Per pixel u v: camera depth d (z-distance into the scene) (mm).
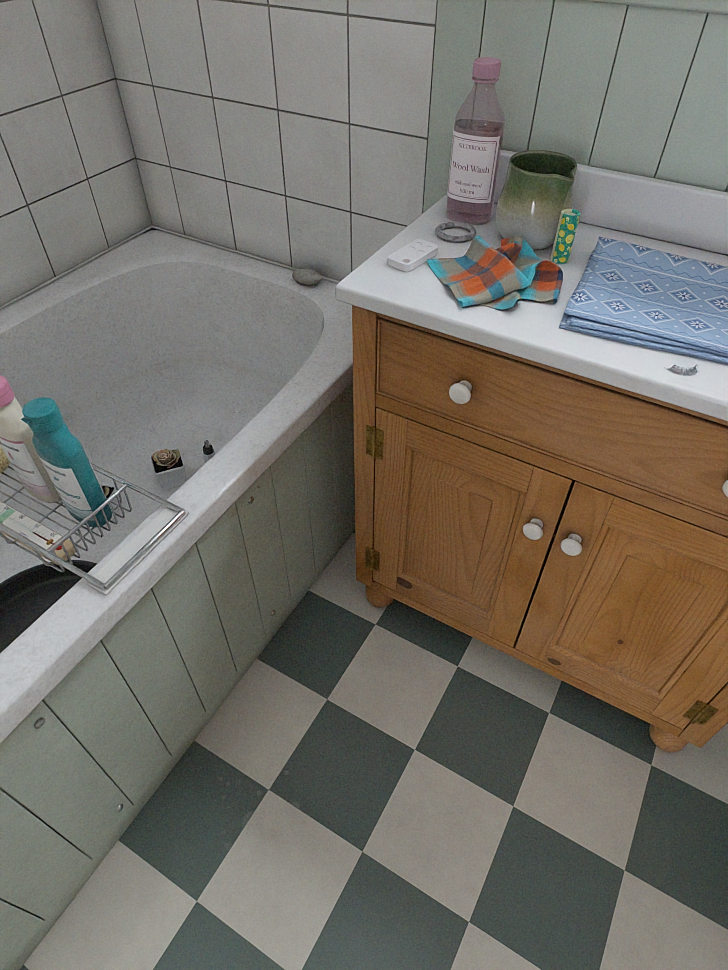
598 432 786
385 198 1129
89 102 1239
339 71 1025
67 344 1311
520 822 1104
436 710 1244
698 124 824
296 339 1362
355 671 1302
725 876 1047
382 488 1085
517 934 992
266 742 1200
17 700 684
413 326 826
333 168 1145
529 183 821
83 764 868
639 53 808
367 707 1248
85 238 1344
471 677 1293
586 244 904
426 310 780
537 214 839
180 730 1087
